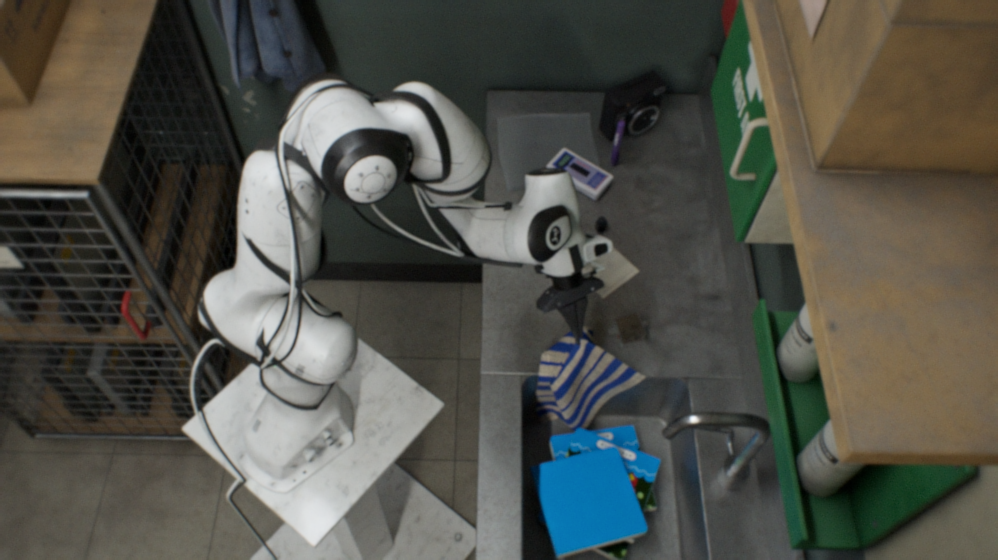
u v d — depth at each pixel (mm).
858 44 559
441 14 1854
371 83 2031
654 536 1660
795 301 1416
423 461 2459
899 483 1013
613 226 1821
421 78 2015
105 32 1602
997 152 612
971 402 537
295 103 1116
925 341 560
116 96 1516
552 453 1716
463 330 2689
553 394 1702
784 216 1230
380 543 2202
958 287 583
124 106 1516
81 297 1715
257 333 1222
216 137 2054
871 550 1121
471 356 2641
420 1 1825
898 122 587
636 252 1786
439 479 2431
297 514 1461
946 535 941
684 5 1824
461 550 2312
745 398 1610
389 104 1111
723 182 1792
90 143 1457
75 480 2413
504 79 2014
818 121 627
